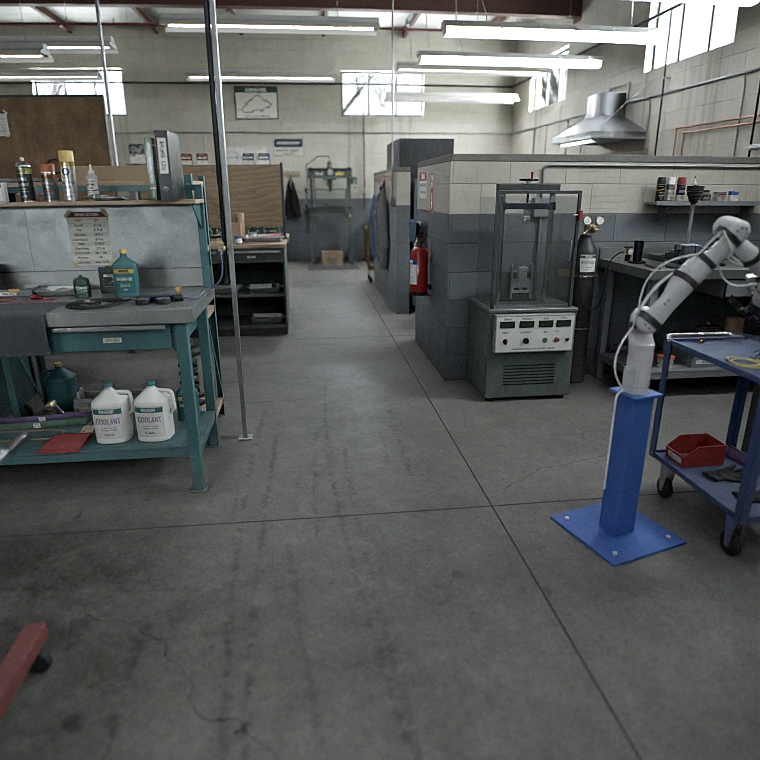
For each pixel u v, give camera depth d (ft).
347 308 23.464
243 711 5.322
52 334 8.281
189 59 34.714
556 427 11.685
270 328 19.185
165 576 7.214
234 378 14.828
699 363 13.257
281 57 35.268
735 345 8.267
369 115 37.167
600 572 7.247
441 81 36.739
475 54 23.947
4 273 9.761
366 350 17.339
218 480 9.618
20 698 5.436
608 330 14.722
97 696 5.471
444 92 36.959
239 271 20.192
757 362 7.405
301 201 37.982
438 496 9.088
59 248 9.721
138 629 6.330
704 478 8.196
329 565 7.426
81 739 5.028
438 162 14.238
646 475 9.698
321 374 15.113
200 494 9.174
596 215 13.782
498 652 6.001
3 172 17.803
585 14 27.499
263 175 19.568
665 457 8.851
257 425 11.862
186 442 9.316
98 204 8.836
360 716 5.270
